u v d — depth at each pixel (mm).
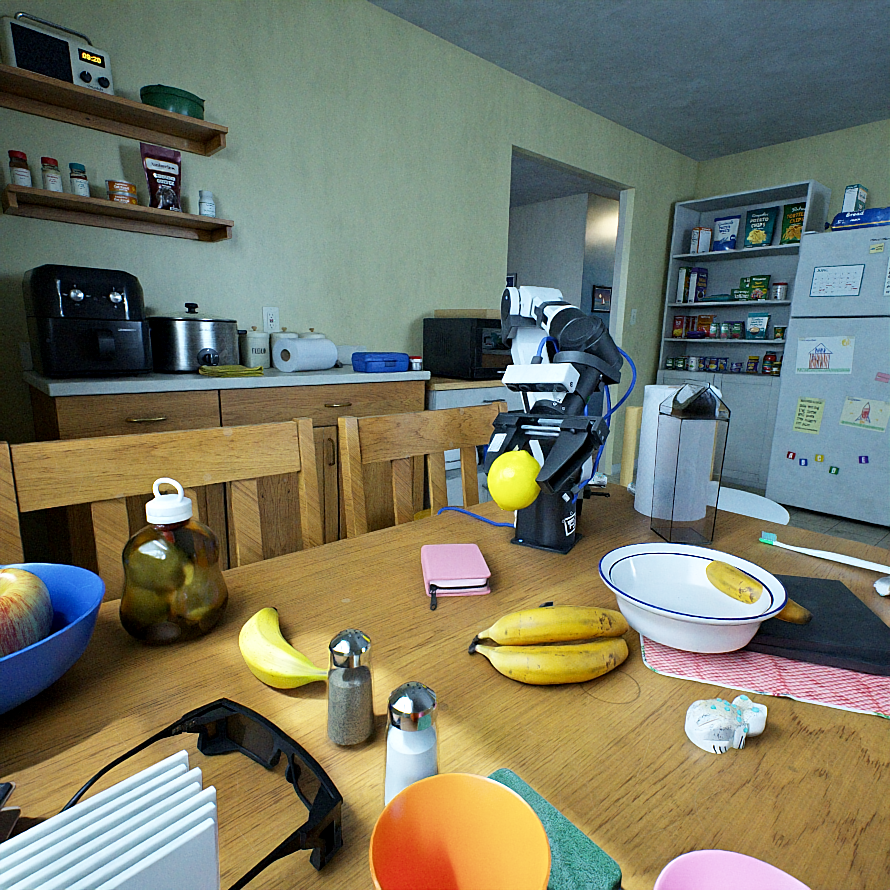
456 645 581
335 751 434
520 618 530
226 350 1963
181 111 1865
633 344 4321
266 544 1997
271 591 692
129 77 1921
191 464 831
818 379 3383
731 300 4174
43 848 178
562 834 331
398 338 2823
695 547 669
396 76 2588
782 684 527
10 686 431
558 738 453
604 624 537
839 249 3242
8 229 1775
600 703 497
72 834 183
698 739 449
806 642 565
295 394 1972
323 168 2420
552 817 342
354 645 425
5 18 1622
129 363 1669
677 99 3359
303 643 579
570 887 301
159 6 1950
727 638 532
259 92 2202
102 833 182
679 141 4061
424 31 2651
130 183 1846
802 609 566
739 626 522
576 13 2496
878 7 2463
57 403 1520
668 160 4225
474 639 582
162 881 177
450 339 2703
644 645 588
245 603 661
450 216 2924
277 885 332
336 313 2568
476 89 2908
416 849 270
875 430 3211
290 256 2382
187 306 1945
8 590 508
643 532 931
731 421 4153
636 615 565
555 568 778
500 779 369
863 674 551
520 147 3183
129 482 781
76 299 1550
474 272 3098
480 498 2775
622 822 379
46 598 529
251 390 1864
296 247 2393
